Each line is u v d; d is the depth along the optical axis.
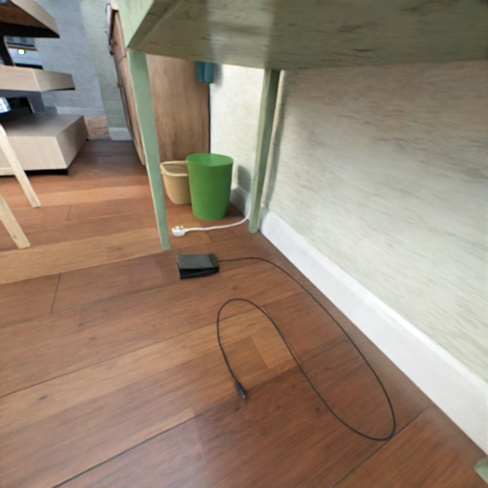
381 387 0.509
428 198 0.437
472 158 0.370
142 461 0.383
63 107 3.635
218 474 0.376
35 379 0.474
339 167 0.605
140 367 0.509
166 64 1.123
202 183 0.982
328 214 0.673
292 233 0.835
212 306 0.665
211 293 0.707
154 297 0.678
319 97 0.617
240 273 0.794
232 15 0.218
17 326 0.570
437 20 0.188
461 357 0.441
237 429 0.428
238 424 0.434
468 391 0.429
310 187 0.717
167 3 0.214
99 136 2.530
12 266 0.745
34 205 1.069
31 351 0.521
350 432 0.436
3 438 0.394
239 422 0.437
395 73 0.444
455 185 0.396
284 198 0.852
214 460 0.390
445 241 0.426
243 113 0.997
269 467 0.387
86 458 0.381
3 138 0.901
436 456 0.415
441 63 0.381
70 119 1.875
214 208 1.062
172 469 0.377
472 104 0.358
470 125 0.364
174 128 1.296
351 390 0.499
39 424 0.414
